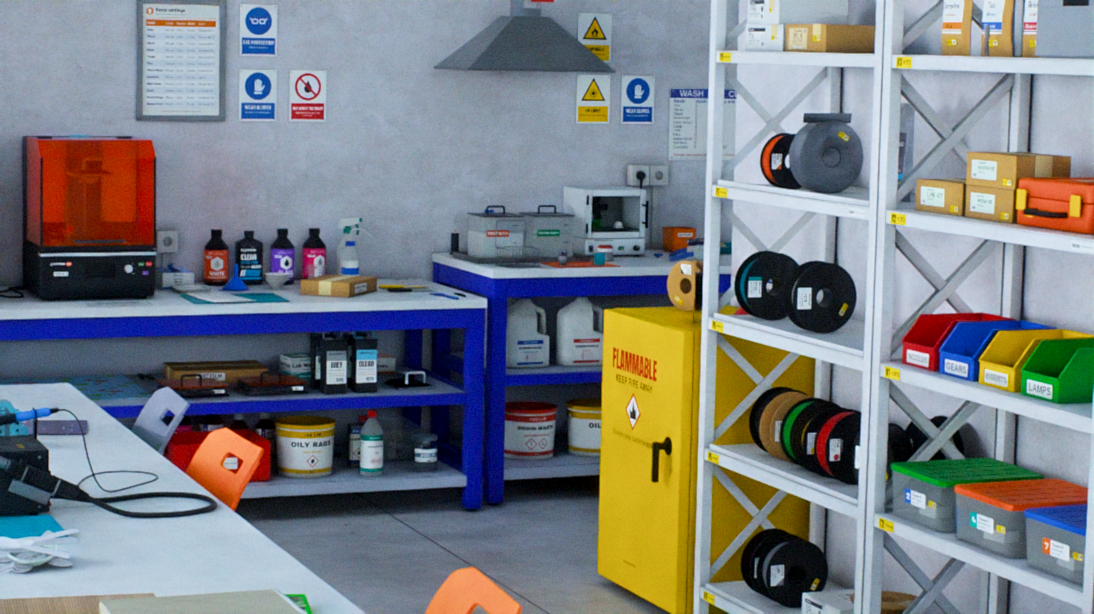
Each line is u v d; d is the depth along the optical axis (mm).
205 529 4616
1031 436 6012
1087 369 5265
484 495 8778
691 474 6937
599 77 9467
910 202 6152
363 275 9192
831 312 6474
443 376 9276
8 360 8670
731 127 9716
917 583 6067
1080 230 5186
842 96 6896
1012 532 5579
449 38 9212
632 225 9360
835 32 6270
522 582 7516
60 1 8625
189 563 4313
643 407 7156
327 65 9038
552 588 7442
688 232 9498
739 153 6810
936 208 5763
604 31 9452
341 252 8973
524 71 9347
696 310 7422
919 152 6496
